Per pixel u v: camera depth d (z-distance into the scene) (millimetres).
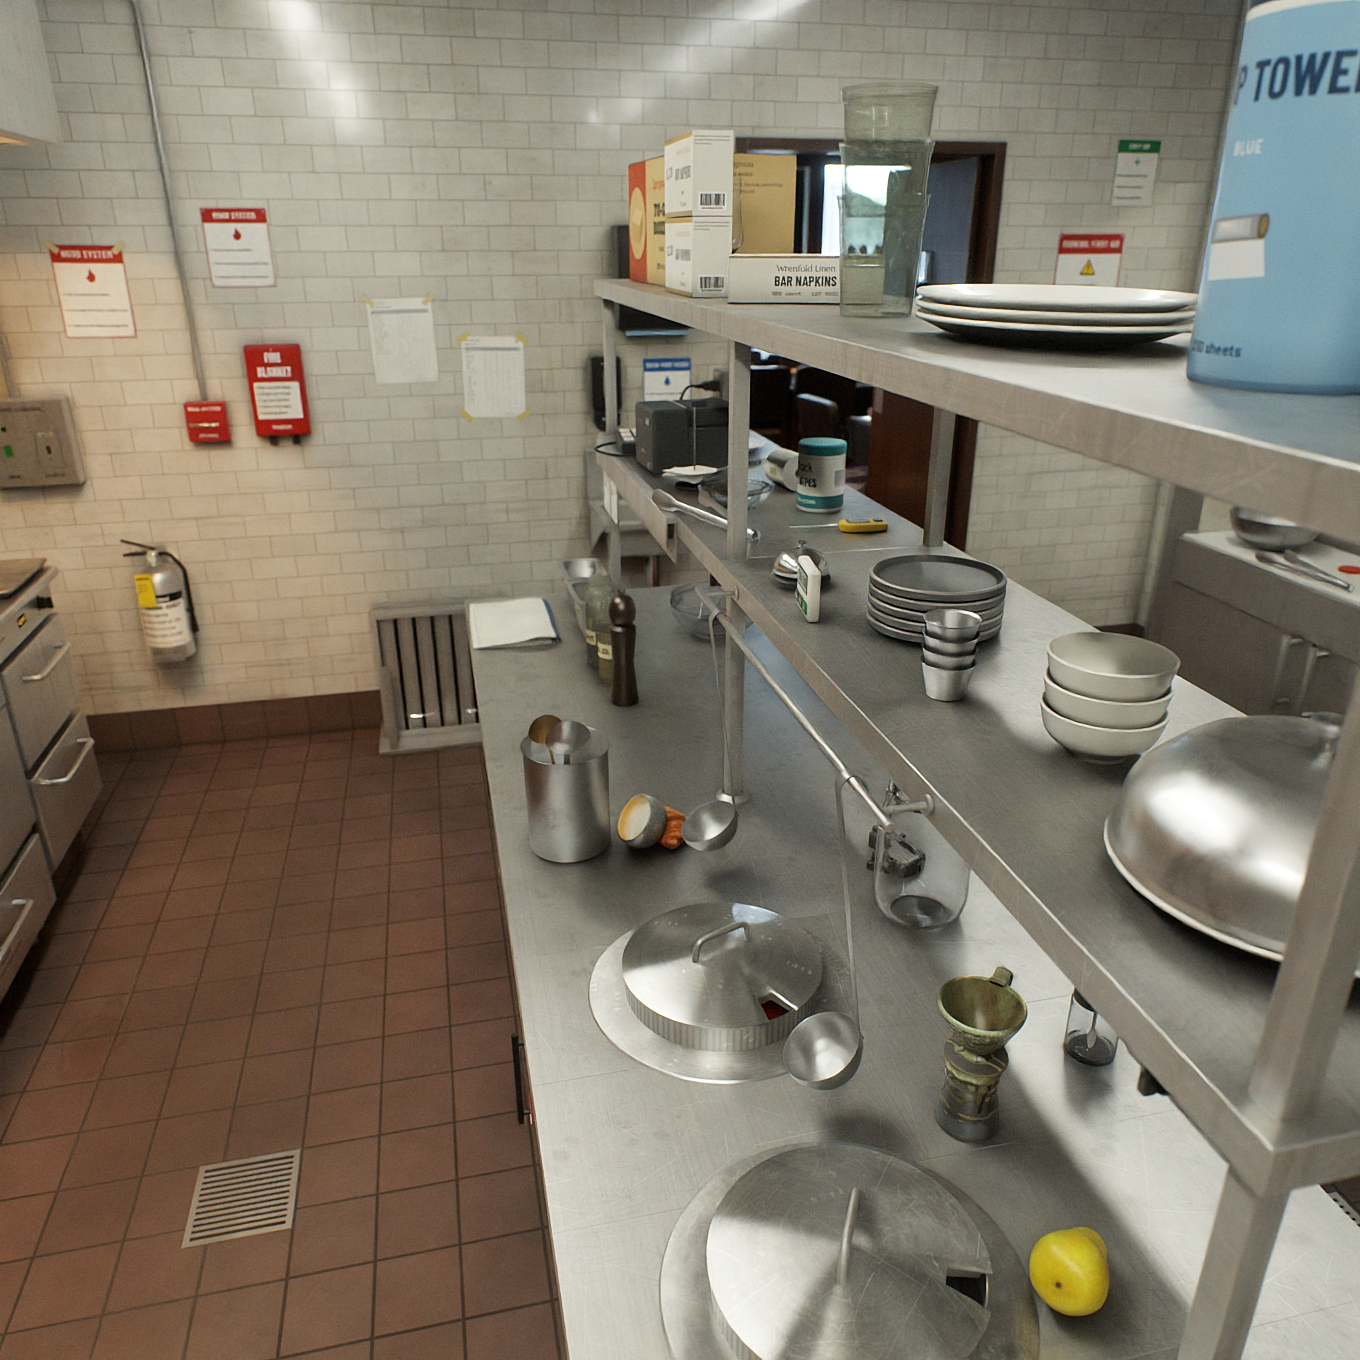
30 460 3511
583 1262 985
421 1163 2232
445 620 3984
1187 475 595
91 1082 2447
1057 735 993
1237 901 709
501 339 3775
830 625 1356
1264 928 701
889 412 5003
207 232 3444
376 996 2722
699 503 1974
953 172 4178
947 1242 947
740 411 1539
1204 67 3983
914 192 4544
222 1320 1910
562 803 1569
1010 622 1366
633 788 1829
